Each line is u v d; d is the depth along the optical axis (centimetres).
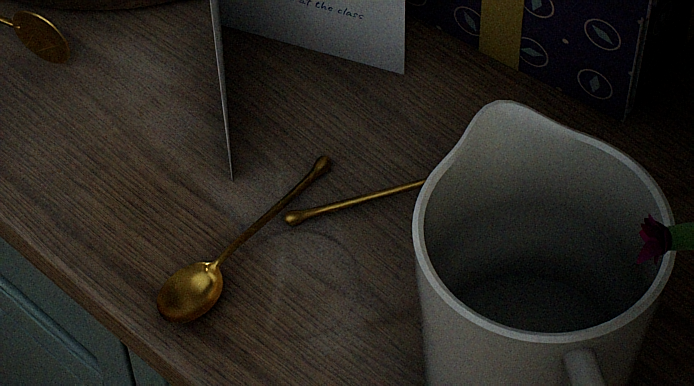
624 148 88.7
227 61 94.4
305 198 88.7
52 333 104.3
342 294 85.1
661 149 88.5
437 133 90.3
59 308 101.7
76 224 89.0
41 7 98.0
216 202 89.0
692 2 89.3
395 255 86.2
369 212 87.8
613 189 74.1
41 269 89.8
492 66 92.6
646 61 87.4
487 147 74.8
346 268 86.0
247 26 95.1
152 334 84.7
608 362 70.4
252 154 90.6
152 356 85.0
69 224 89.0
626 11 83.3
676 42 90.6
